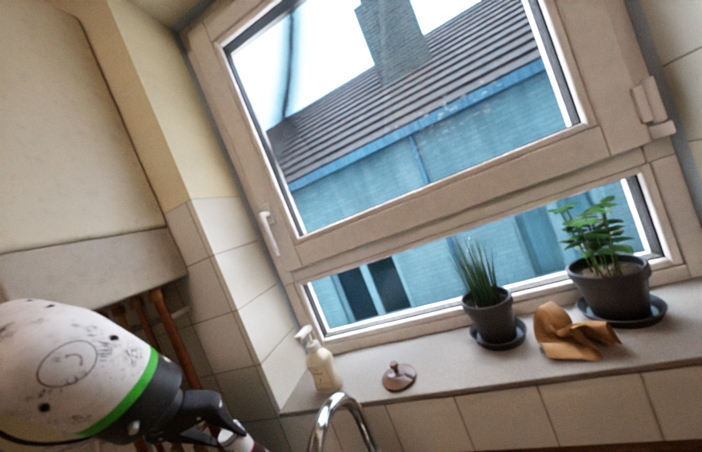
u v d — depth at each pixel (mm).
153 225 604
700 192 481
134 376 304
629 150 515
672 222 514
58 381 249
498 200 597
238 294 638
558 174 539
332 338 794
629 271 470
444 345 619
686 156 482
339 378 622
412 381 537
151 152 622
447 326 678
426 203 624
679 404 392
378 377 601
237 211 741
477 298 548
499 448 485
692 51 413
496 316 522
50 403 249
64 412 259
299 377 734
